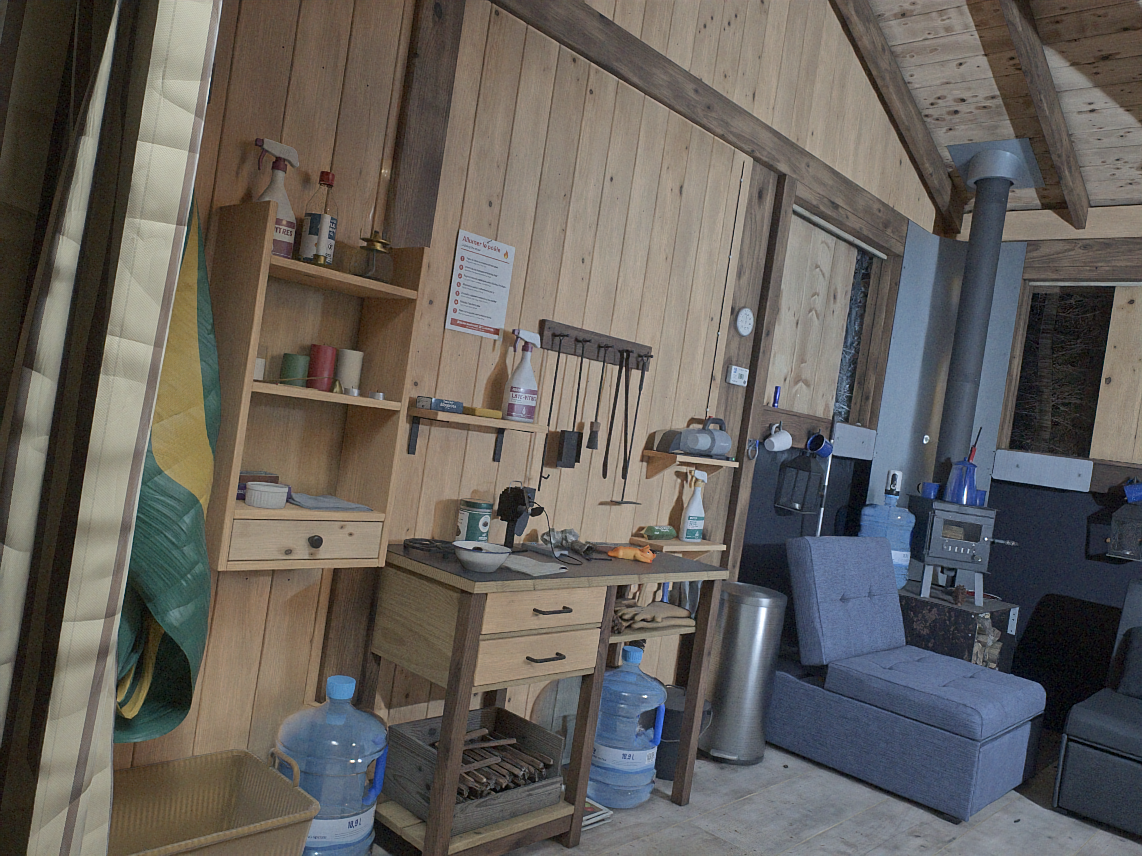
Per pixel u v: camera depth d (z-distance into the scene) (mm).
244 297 1885
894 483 4309
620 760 2787
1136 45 3552
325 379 2157
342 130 2202
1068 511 4490
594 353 2928
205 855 1734
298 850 1894
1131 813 3149
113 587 881
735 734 3332
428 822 2152
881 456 4601
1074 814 3343
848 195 4041
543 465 2769
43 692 943
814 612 3498
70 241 881
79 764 877
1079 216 4393
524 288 2708
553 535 2790
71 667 854
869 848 2786
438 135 2375
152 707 1887
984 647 4281
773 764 3402
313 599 2295
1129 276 4289
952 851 2855
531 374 2635
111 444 861
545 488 2871
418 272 2149
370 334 2261
